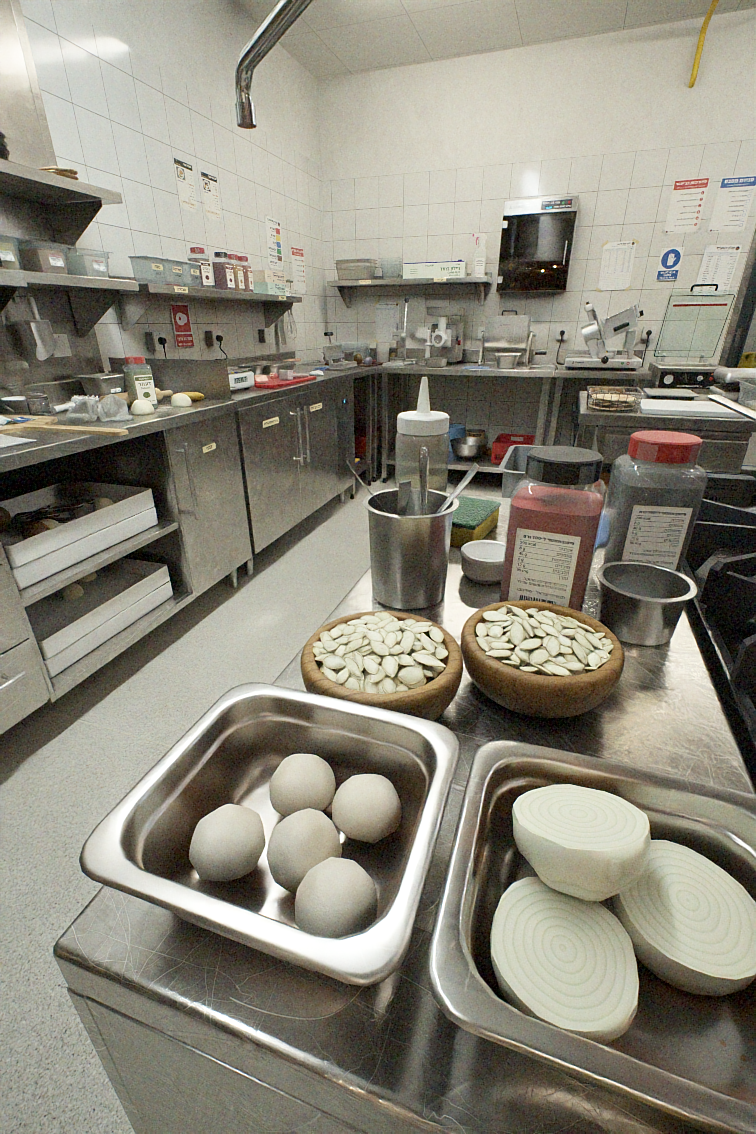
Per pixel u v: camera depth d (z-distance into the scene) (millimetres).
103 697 1853
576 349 4016
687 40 3158
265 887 311
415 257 4113
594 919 260
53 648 1644
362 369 3695
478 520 773
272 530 2738
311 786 332
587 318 3908
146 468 1981
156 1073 311
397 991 264
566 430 4282
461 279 3840
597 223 3655
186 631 2245
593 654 432
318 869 279
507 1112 224
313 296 4241
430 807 287
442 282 3889
